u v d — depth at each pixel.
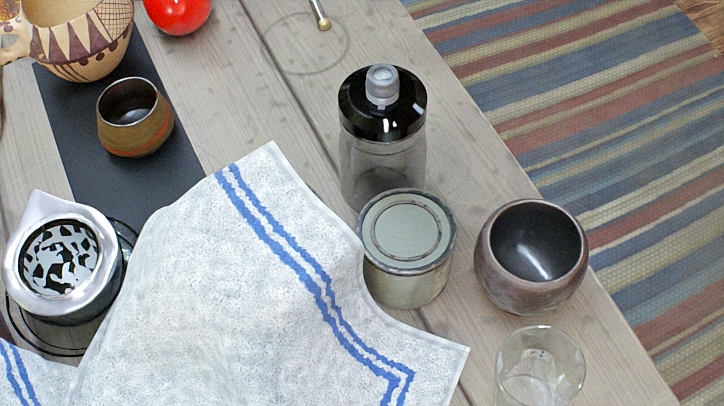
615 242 1.600
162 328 0.592
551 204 0.639
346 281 0.612
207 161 0.776
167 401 0.597
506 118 1.774
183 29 0.830
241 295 0.557
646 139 1.736
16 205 0.755
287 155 0.777
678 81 1.826
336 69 0.833
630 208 1.642
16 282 0.637
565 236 0.663
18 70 0.851
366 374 0.644
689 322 1.499
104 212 0.744
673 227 1.615
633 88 1.816
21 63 0.856
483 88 1.821
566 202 1.654
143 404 0.606
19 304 0.626
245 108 0.809
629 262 1.575
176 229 0.587
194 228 0.586
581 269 0.612
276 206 0.598
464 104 0.805
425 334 0.671
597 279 0.698
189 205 0.597
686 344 1.474
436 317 0.684
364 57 0.841
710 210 1.634
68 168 0.773
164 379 0.619
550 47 1.886
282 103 0.811
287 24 0.870
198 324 0.578
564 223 0.655
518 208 0.658
